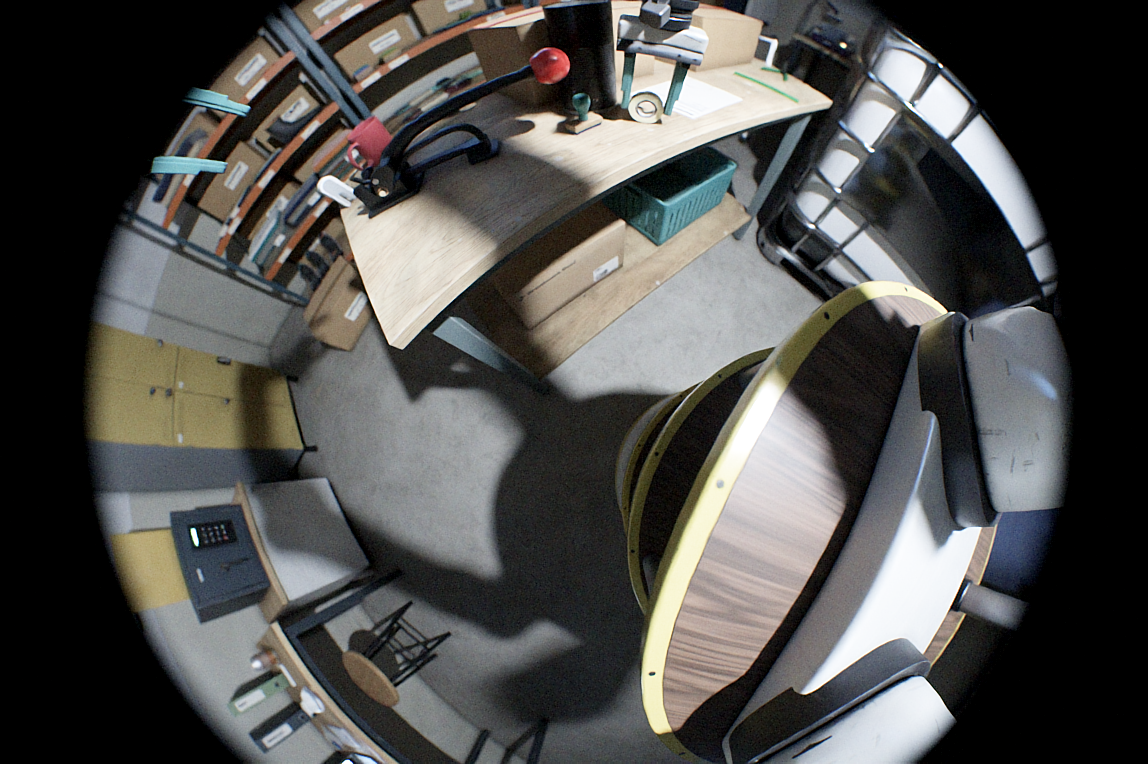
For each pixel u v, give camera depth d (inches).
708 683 4.61
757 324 39.89
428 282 11.61
